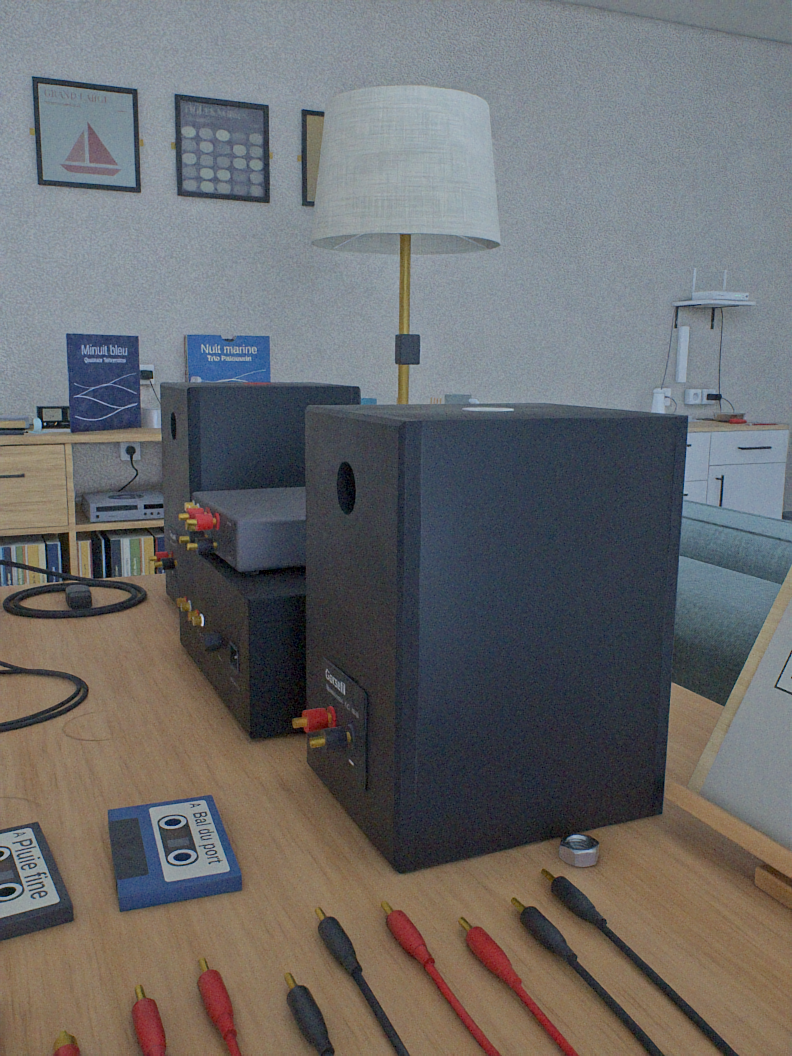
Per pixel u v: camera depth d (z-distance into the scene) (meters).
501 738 0.542
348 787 0.588
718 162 4.419
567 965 0.454
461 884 0.522
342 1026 0.411
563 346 4.245
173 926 0.481
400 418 0.502
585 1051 0.398
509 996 0.431
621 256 4.290
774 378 4.774
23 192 3.269
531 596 0.534
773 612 0.592
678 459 0.560
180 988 0.434
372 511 0.526
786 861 0.500
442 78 3.810
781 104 4.510
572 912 0.497
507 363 4.144
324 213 1.743
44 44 3.222
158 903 0.499
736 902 0.508
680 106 4.285
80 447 3.482
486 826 0.548
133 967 0.449
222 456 0.978
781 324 4.734
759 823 0.538
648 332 4.418
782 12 4.063
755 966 0.455
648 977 0.446
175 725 0.740
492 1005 0.425
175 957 0.456
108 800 0.615
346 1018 0.416
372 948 0.465
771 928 0.485
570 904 0.493
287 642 0.703
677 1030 0.411
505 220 4.026
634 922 0.489
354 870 0.535
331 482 0.583
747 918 0.494
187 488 0.982
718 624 0.914
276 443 0.999
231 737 0.718
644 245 4.330
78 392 3.043
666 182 4.322
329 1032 0.407
